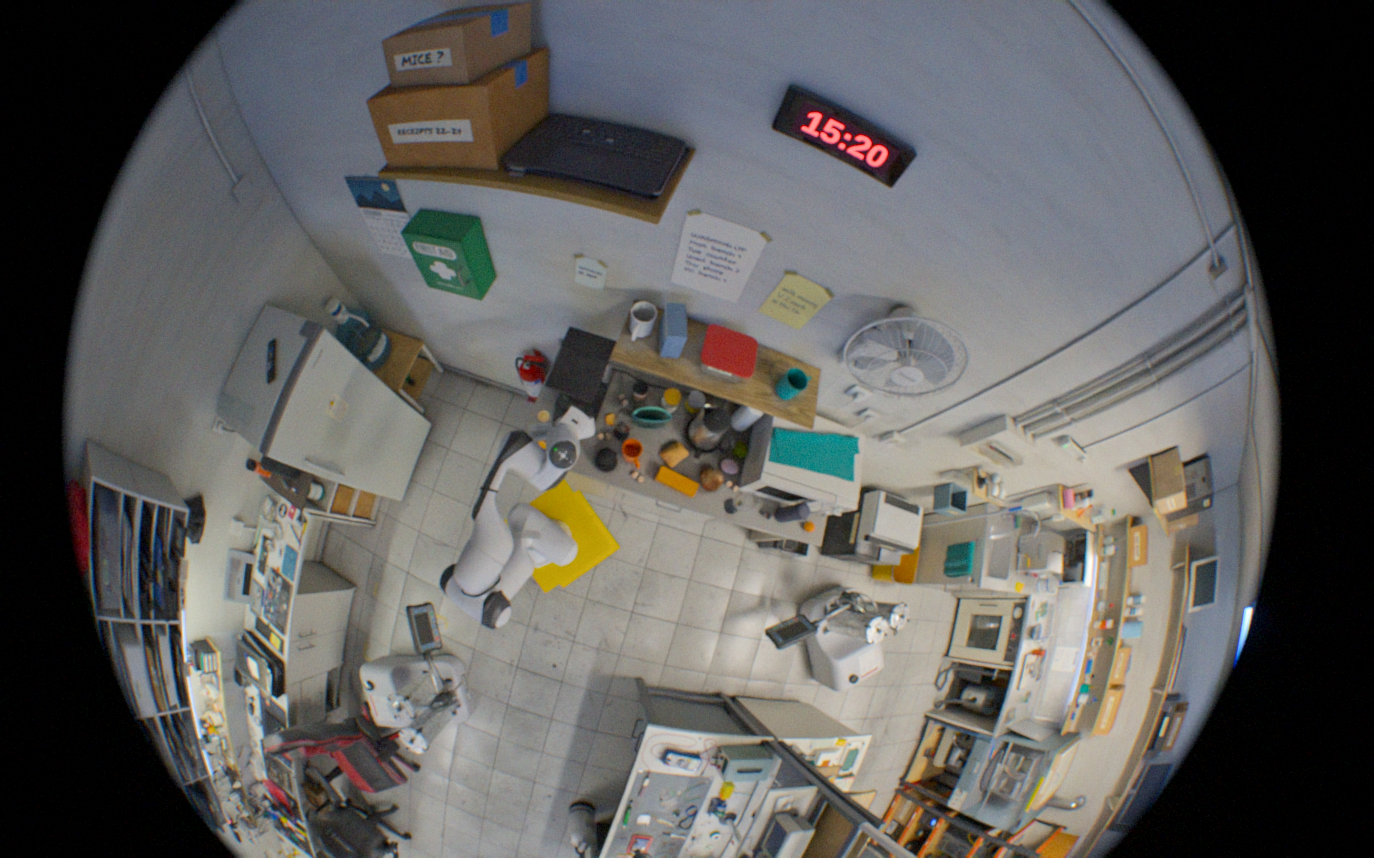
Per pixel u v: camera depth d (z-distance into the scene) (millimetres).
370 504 1976
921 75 340
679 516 2077
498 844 1388
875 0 243
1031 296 630
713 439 1514
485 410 2413
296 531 1268
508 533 850
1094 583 1422
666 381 1711
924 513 2514
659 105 577
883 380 1230
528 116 548
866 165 544
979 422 1220
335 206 944
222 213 519
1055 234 449
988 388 1021
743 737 1399
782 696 2181
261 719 756
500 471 865
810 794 905
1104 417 793
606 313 1361
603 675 2054
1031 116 273
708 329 1148
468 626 1981
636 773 1262
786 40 381
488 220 997
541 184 557
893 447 1680
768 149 618
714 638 2247
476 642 1959
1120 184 221
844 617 1982
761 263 936
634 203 574
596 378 1329
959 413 1225
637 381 1696
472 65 349
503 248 1120
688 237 919
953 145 434
